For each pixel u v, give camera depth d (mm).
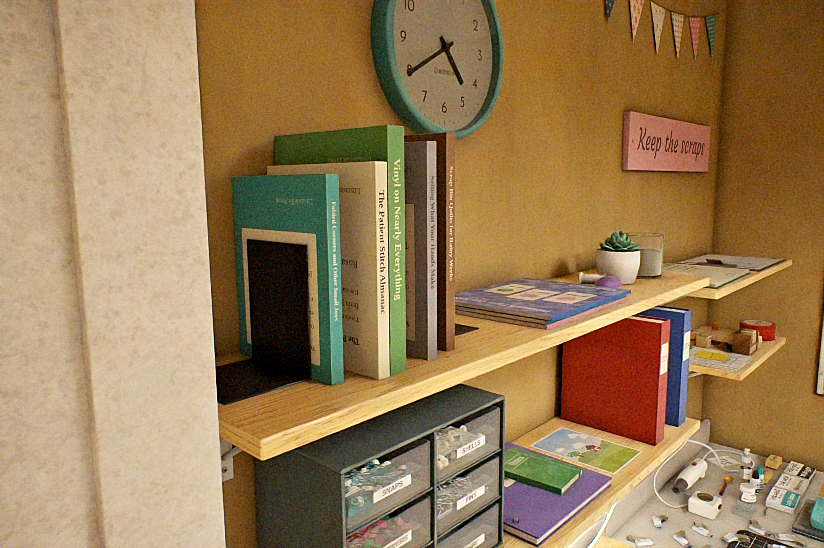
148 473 337
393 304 621
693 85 1787
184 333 345
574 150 1300
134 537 335
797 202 1874
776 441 1990
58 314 303
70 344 309
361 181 601
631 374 1207
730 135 1982
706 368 1596
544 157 1213
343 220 626
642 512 1667
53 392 305
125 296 319
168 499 348
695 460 1860
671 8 1614
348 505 666
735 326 2036
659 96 1610
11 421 293
